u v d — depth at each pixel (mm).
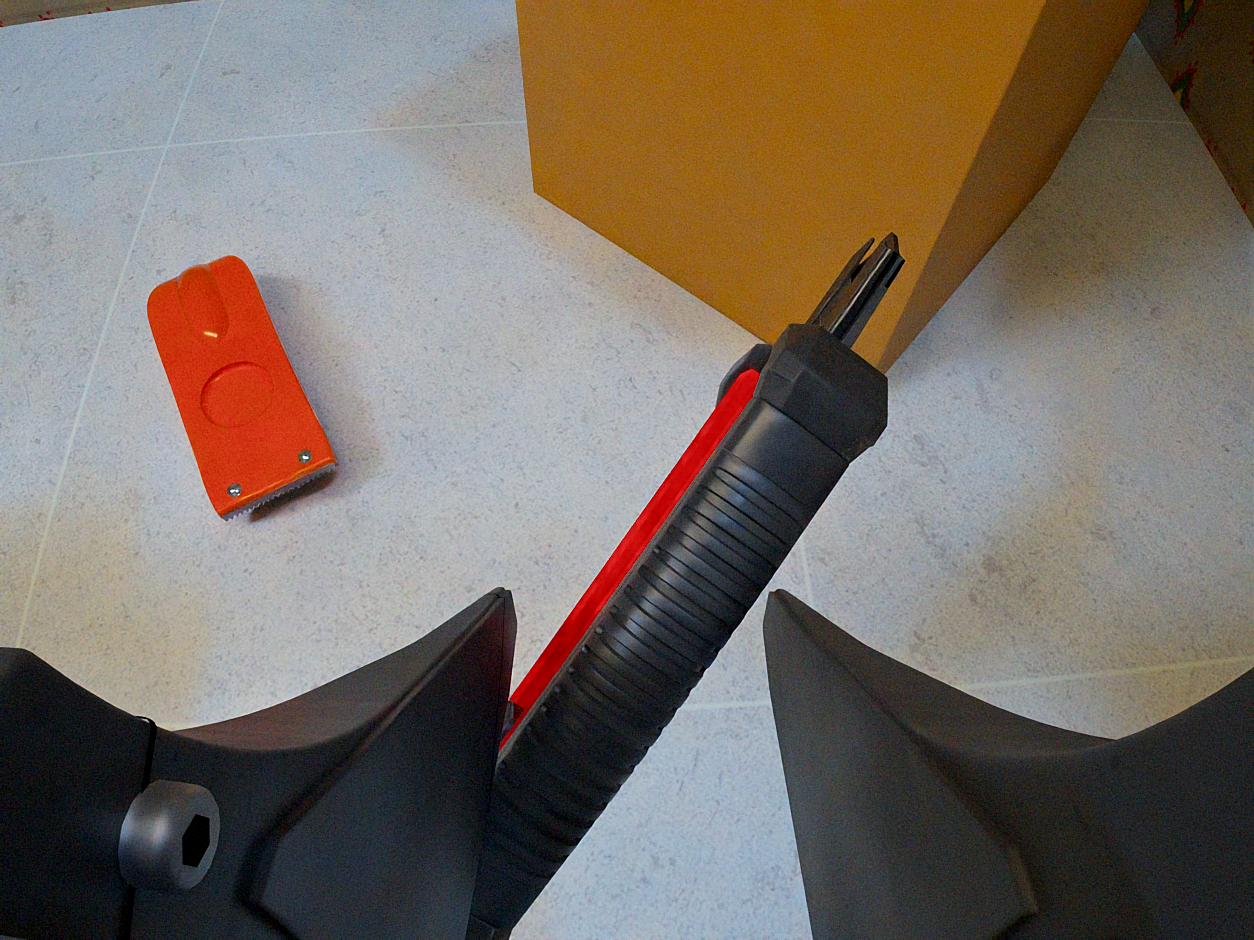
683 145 358
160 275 441
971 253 401
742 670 343
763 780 322
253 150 489
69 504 374
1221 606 358
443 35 544
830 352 133
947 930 64
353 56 534
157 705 330
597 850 309
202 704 331
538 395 406
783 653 128
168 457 387
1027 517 378
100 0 558
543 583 360
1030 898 52
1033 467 391
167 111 508
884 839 81
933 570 365
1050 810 50
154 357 415
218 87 519
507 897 132
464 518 374
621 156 394
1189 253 462
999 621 354
